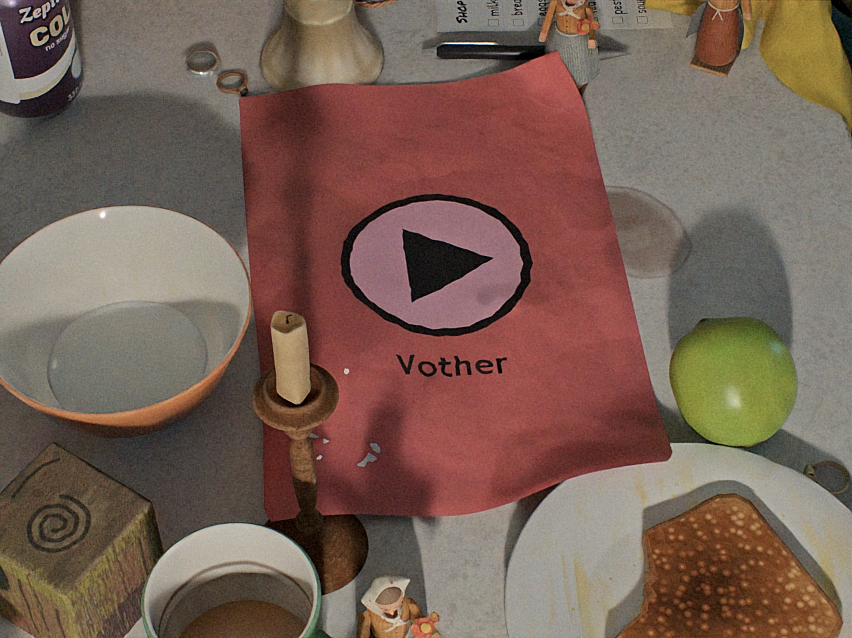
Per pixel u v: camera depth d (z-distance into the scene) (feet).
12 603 2.859
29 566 2.717
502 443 3.157
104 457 3.155
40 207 3.552
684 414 3.085
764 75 3.773
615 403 3.203
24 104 3.642
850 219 3.501
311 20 3.645
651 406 3.188
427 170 3.599
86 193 3.576
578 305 3.361
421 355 3.274
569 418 3.185
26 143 3.671
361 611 2.945
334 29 3.666
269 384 2.674
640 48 3.834
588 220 3.499
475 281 3.405
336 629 2.924
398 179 3.584
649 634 2.830
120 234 3.266
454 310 3.358
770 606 2.858
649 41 3.848
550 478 3.051
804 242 3.463
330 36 3.673
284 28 3.714
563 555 2.956
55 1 3.507
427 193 3.557
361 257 3.436
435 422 3.180
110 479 2.819
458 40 3.859
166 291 3.301
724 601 2.866
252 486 3.110
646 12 3.907
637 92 3.745
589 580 2.949
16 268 3.183
